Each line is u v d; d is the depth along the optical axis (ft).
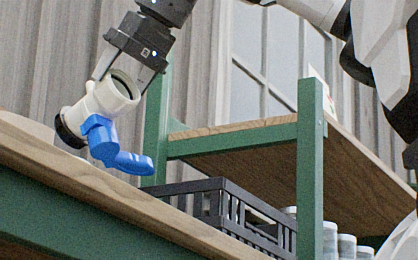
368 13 4.989
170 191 5.152
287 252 5.610
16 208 3.363
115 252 3.865
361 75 5.660
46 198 3.520
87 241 3.707
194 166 7.855
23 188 3.412
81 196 3.668
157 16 4.924
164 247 4.205
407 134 4.921
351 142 7.168
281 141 6.829
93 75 4.941
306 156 6.509
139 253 4.021
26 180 3.433
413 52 4.609
